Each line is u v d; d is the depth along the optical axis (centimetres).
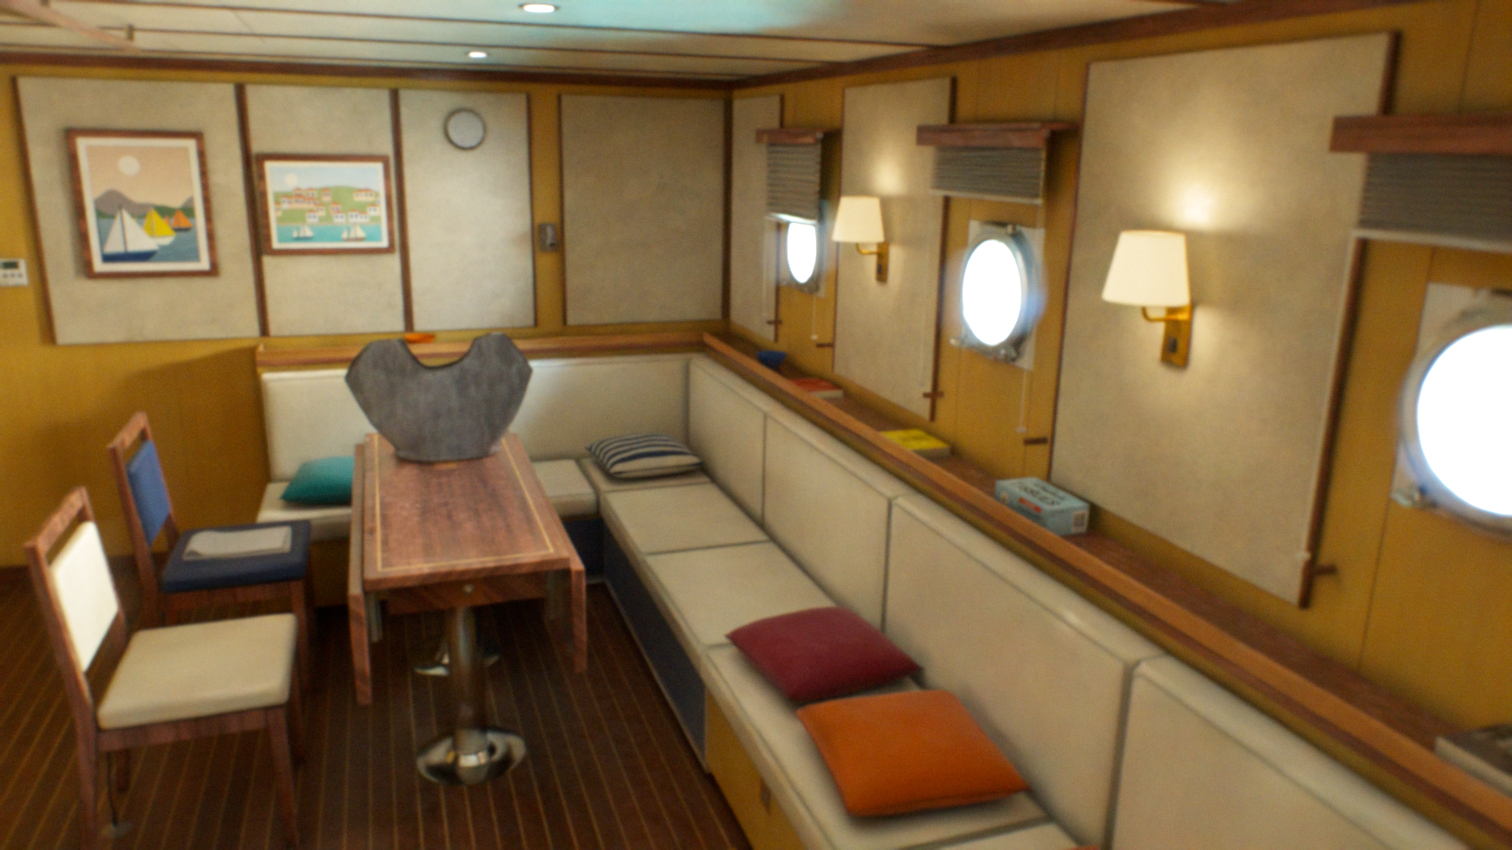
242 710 260.0
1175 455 221.9
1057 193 256.0
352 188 432.1
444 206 447.2
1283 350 193.4
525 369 352.3
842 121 365.6
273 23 271.6
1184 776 183.7
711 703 290.8
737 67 396.8
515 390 352.9
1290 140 188.8
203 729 257.7
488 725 328.4
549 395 452.6
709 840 277.4
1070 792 216.2
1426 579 170.8
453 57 373.9
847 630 272.7
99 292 412.6
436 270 452.4
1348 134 165.4
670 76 458.0
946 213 305.3
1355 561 183.3
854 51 320.7
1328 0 180.1
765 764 243.5
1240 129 199.4
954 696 248.0
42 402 416.3
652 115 466.8
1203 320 211.7
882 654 266.2
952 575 256.6
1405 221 160.3
